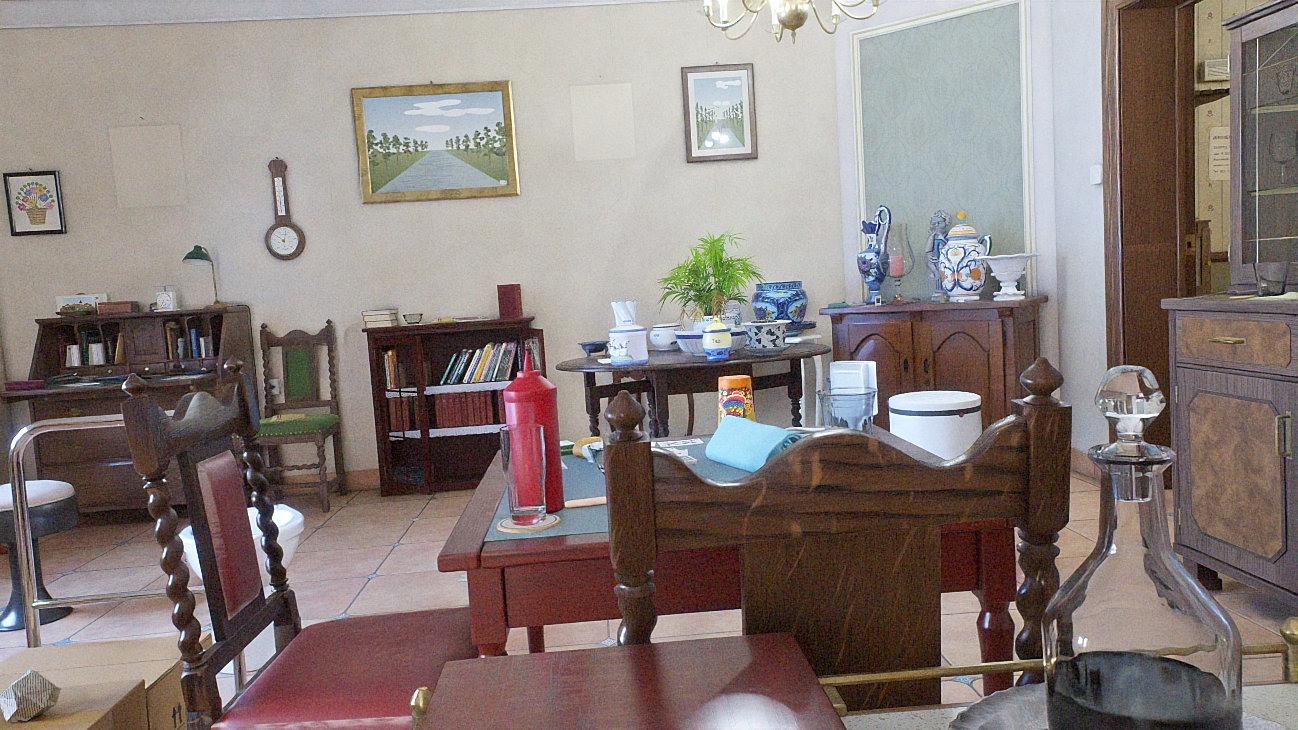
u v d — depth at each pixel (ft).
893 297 17.366
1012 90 15.742
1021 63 15.593
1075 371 15.230
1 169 16.959
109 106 16.967
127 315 16.227
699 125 17.517
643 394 17.886
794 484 2.555
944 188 16.588
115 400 15.843
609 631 9.680
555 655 2.230
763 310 16.590
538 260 17.580
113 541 15.097
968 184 16.330
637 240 17.648
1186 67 13.482
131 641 6.361
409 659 5.149
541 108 17.363
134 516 16.852
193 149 17.098
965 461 2.628
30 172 16.914
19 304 17.156
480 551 4.090
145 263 17.212
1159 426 13.882
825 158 17.714
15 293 17.138
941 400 10.558
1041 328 15.851
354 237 17.369
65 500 11.336
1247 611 9.213
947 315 15.407
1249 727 2.156
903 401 10.748
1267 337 8.484
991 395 15.043
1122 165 13.550
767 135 17.622
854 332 16.360
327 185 17.270
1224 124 18.065
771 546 2.586
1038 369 2.602
